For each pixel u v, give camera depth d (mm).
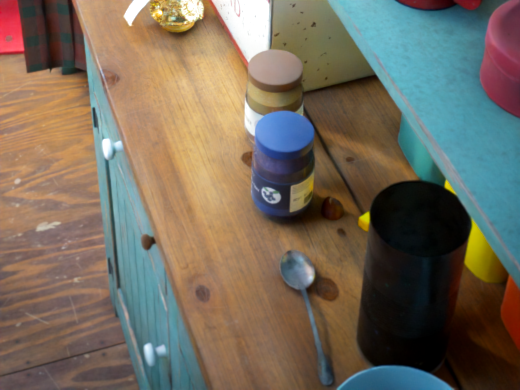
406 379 1088
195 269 1264
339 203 1330
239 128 1458
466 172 936
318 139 1443
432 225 1136
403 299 1070
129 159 1422
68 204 2497
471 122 988
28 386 2111
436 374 1153
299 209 1311
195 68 1559
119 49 1593
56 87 2829
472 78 1038
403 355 1121
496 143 966
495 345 1183
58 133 2688
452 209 1103
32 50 2687
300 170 1276
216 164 1403
